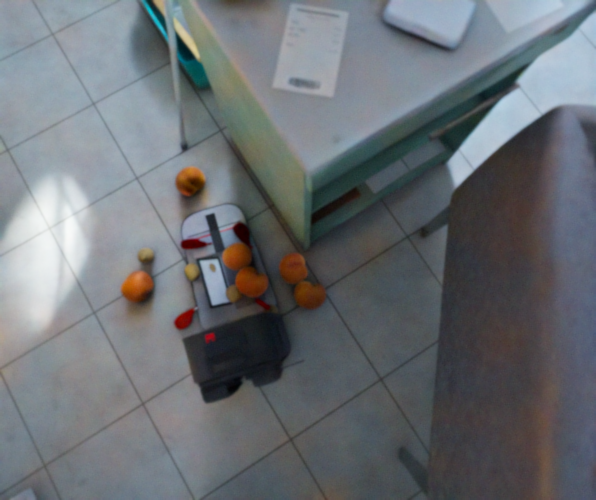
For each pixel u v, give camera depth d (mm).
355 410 1183
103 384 1194
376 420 1178
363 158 666
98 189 1308
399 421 1178
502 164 710
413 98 539
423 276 1258
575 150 566
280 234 1282
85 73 1386
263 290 1167
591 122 576
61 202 1299
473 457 657
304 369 1205
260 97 539
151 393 1190
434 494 816
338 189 938
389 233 1284
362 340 1221
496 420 601
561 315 522
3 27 1418
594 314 535
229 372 869
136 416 1177
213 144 1339
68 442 1163
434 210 1299
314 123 532
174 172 1320
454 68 548
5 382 1194
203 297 1222
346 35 557
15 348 1212
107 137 1342
